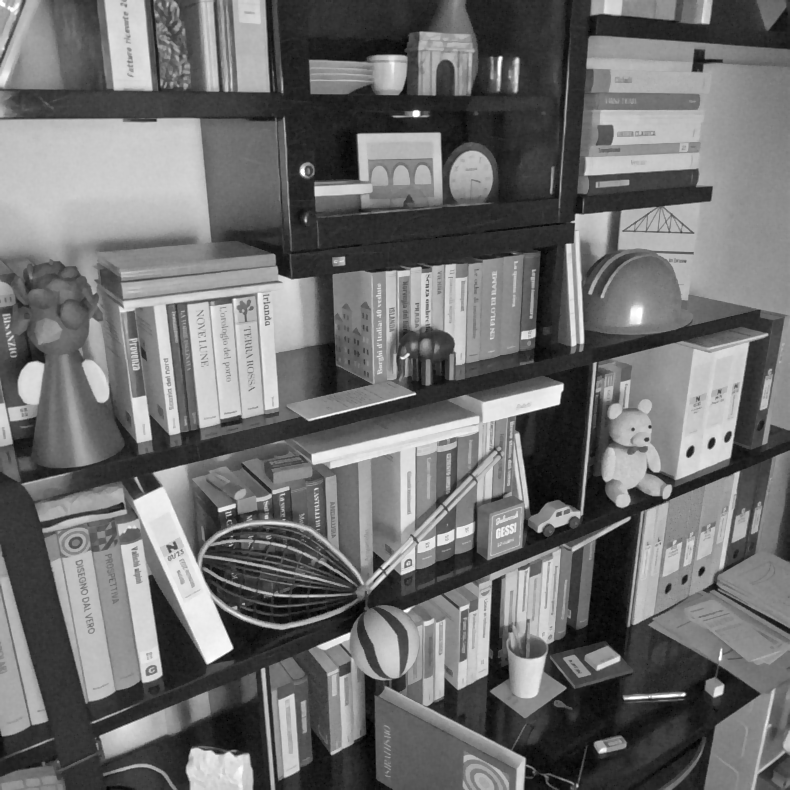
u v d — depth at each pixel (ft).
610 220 5.876
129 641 3.574
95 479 3.112
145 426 3.308
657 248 5.728
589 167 4.189
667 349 5.501
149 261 3.154
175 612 4.135
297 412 3.625
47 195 3.652
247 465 4.422
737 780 6.183
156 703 3.593
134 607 3.518
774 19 4.797
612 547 5.857
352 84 3.435
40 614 3.138
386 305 3.931
